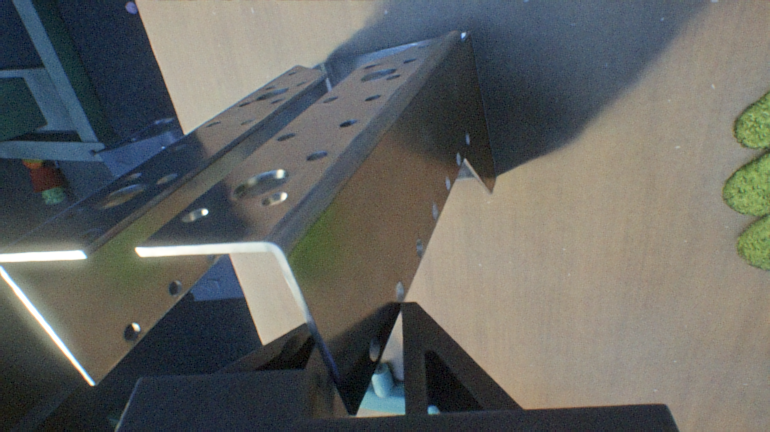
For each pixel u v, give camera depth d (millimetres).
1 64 1584
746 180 214
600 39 213
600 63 218
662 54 209
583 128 236
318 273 92
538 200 264
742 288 255
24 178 1877
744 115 206
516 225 277
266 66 272
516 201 269
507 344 329
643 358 300
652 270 266
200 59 283
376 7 236
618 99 224
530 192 263
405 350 115
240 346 2038
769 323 261
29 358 2781
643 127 227
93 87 1513
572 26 214
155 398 80
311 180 101
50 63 1420
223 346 2079
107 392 2700
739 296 258
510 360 337
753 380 284
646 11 202
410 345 116
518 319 314
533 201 266
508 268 295
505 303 311
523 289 300
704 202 237
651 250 259
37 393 3032
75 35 1425
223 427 76
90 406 2881
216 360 2158
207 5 263
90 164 1713
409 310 125
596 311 292
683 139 225
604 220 259
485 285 308
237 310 1908
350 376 101
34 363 2797
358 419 75
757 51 198
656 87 216
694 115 218
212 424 76
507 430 72
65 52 1421
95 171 1725
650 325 285
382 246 120
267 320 399
